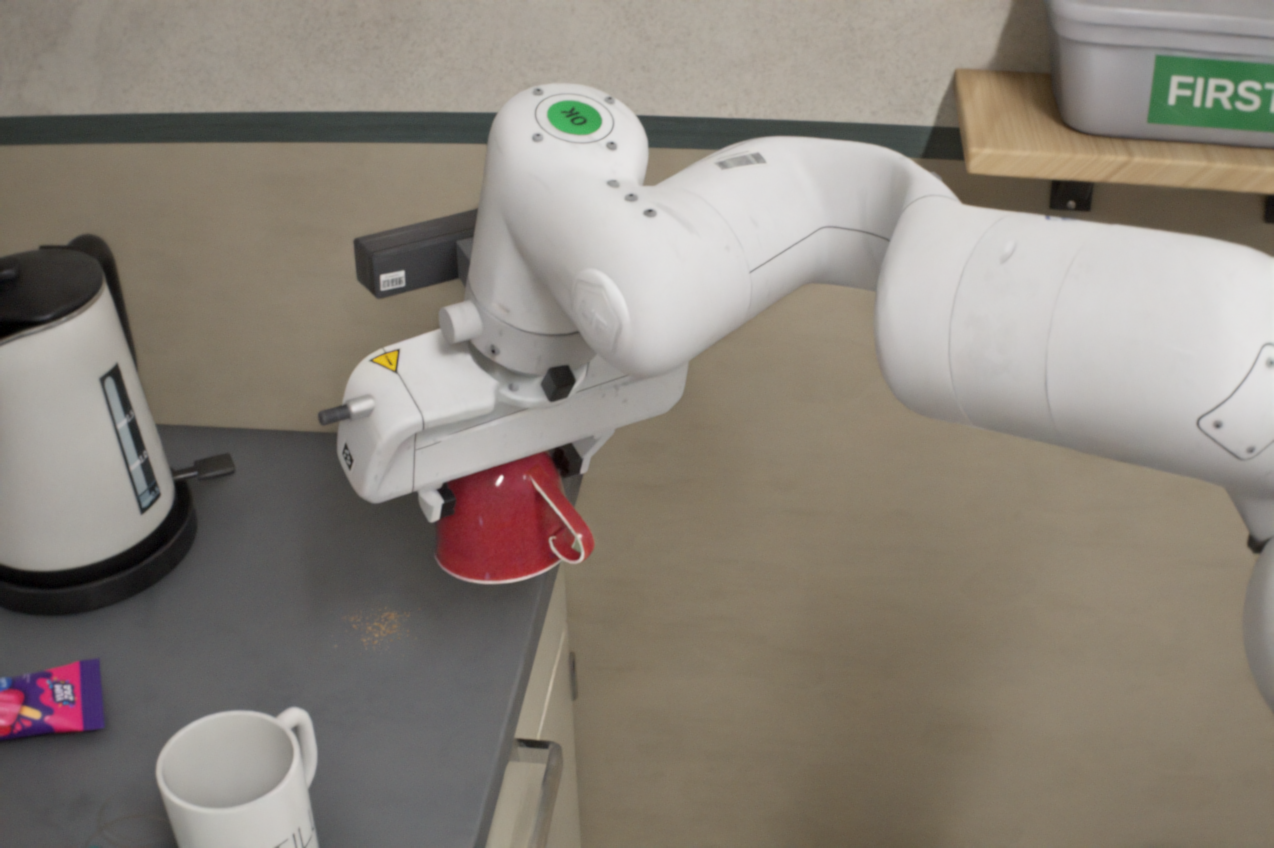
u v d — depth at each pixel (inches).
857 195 27.56
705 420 48.54
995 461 48.01
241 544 45.31
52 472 40.93
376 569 44.20
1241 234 42.78
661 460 49.55
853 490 49.26
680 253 26.30
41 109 45.36
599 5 41.69
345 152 45.04
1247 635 18.56
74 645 41.53
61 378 40.07
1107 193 42.72
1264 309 19.56
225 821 31.42
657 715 55.52
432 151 44.70
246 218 46.63
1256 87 35.15
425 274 33.02
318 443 49.75
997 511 49.01
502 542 35.41
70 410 40.53
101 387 41.10
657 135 43.59
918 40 41.08
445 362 31.78
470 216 33.89
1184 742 53.33
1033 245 21.88
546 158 27.42
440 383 31.39
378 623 42.20
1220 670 51.38
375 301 47.68
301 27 43.03
